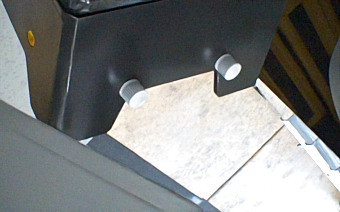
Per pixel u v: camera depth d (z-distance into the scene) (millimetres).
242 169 2788
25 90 327
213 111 2324
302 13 1667
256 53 258
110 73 216
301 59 1628
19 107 332
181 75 239
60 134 55
